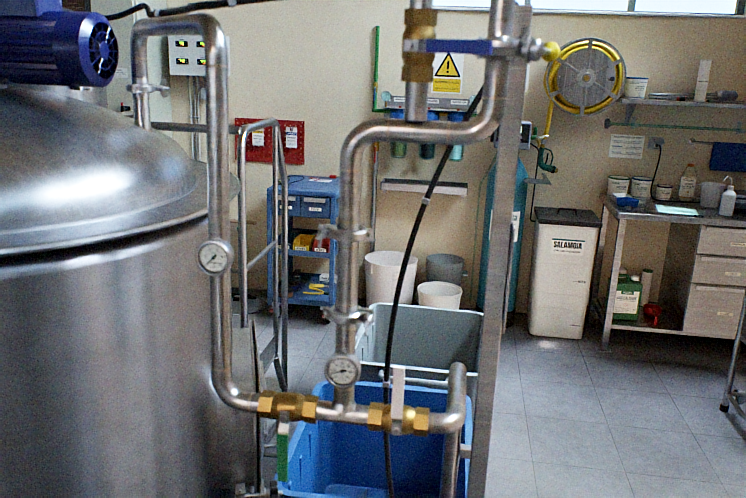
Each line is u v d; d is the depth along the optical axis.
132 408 1.317
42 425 1.193
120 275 1.235
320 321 4.395
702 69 3.973
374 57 4.369
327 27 4.362
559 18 4.138
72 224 1.221
